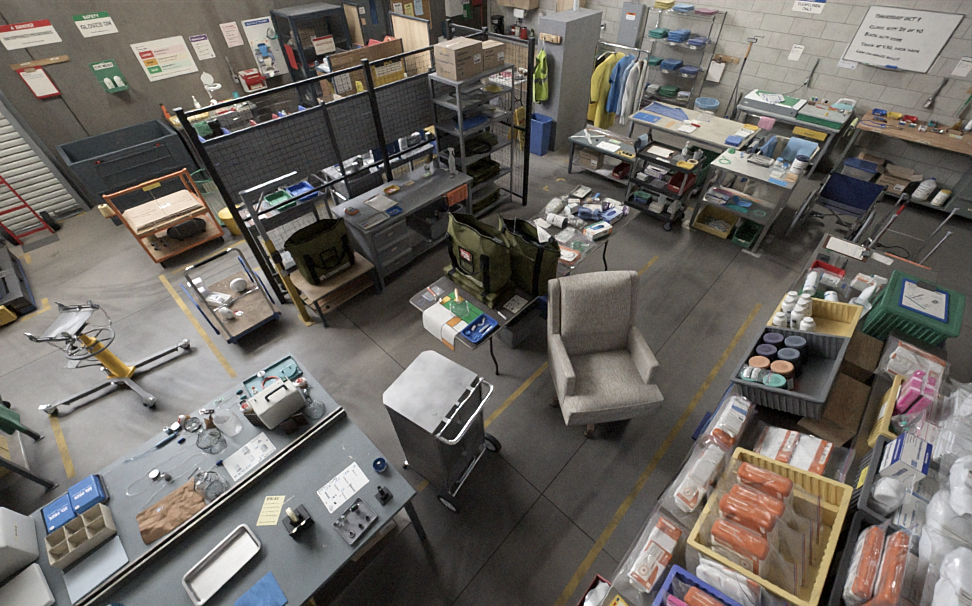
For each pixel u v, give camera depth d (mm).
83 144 5362
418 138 4660
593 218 4080
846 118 5533
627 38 7249
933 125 5200
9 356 3916
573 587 2574
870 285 2914
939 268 4653
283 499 2148
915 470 1603
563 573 2627
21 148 4990
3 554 1848
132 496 2168
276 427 2437
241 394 2600
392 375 3713
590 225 3930
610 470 3087
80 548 1949
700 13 6047
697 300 4339
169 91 5789
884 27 5173
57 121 5143
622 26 7202
